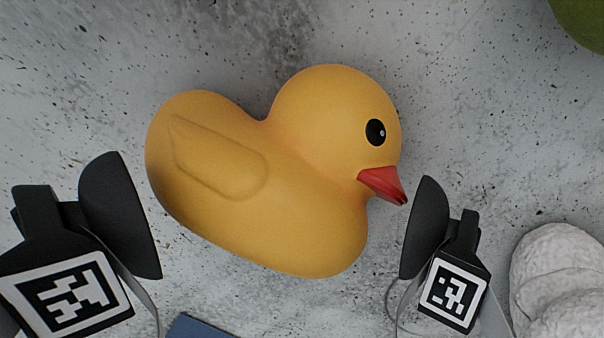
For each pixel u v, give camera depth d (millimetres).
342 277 235
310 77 142
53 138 189
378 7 157
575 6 122
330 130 139
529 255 204
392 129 150
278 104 145
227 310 250
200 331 258
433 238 146
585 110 180
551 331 179
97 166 124
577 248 199
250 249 141
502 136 186
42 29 167
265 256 142
